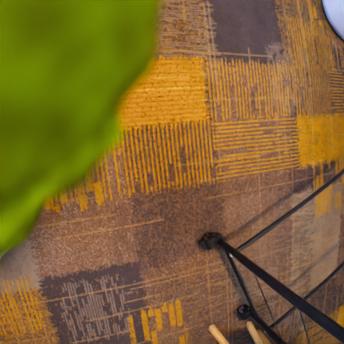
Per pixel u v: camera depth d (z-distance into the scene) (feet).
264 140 3.643
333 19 3.703
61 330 2.967
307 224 4.100
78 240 2.950
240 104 3.461
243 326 3.899
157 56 3.036
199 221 3.432
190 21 3.120
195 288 3.522
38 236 2.796
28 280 2.793
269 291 3.986
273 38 3.545
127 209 3.105
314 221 4.150
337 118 4.115
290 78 3.703
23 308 2.793
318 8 3.804
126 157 3.041
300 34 3.706
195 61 3.196
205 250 3.310
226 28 3.289
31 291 2.813
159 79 3.073
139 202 3.144
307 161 3.958
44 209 2.794
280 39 3.587
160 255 3.301
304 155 3.924
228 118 3.422
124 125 2.996
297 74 3.742
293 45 3.675
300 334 4.427
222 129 3.408
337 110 4.101
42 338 2.893
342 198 4.346
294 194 3.931
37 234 2.791
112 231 3.071
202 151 3.346
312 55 3.818
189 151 3.288
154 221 3.230
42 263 2.834
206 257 3.525
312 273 4.290
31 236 2.770
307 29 3.748
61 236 2.882
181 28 3.093
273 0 3.494
